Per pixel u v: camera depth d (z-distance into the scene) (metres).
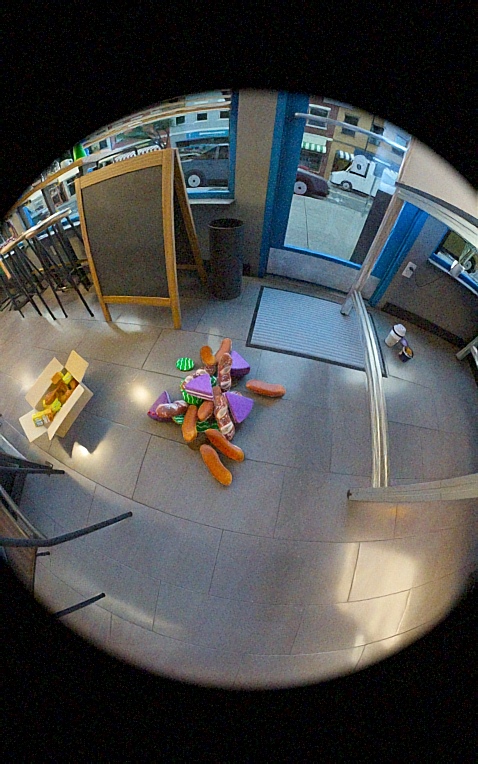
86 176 0.401
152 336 1.045
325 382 0.975
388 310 1.294
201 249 1.212
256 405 0.895
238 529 0.654
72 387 0.770
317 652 0.361
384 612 0.437
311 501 0.716
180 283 1.290
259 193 0.813
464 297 0.897
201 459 0.772
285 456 0.798
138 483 0.699
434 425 0.897
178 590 0.509
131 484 0.692
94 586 0.439
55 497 0.595
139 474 0.717
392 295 1.179
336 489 0.740
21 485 0.461
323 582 0.550
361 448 0.826
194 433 0.721
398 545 0.605
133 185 0.491
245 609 0.490
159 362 0.968
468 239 0.226
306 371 0.997
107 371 0.925
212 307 1.174
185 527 0.640
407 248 0.838
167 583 0.518
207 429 0.767
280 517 0.683
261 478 0.752
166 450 0.775
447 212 0.263
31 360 0.925
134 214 0.599
